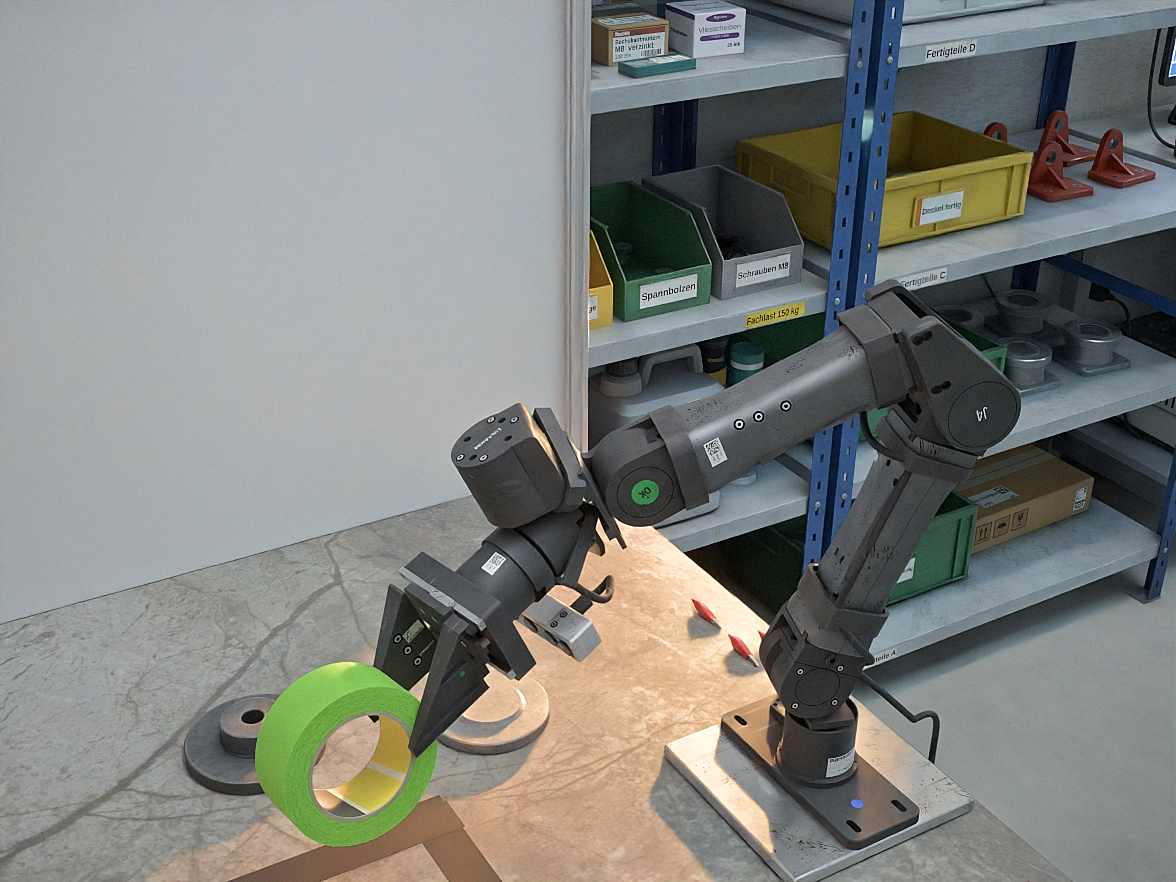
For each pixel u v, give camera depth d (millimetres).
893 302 1079
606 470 1073
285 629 1466
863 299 2272
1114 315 3424
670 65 1949
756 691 1384
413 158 1488
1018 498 3004
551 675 1403
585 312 1654
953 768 2599
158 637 1452
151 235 1383
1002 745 2655
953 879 1172
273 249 1452
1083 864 2393
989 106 2939
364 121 1445
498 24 1475
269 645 1442
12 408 1384
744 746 1285
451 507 1680
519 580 1057
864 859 1190
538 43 1506
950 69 2845
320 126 1424
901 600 2815
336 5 1382
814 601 1164
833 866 1170
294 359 1514
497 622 1021
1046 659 2886
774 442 1069
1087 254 3153
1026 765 2608
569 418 1721
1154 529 3325
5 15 1240
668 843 1205
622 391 2207
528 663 1055
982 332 3001
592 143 2498
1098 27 2295
